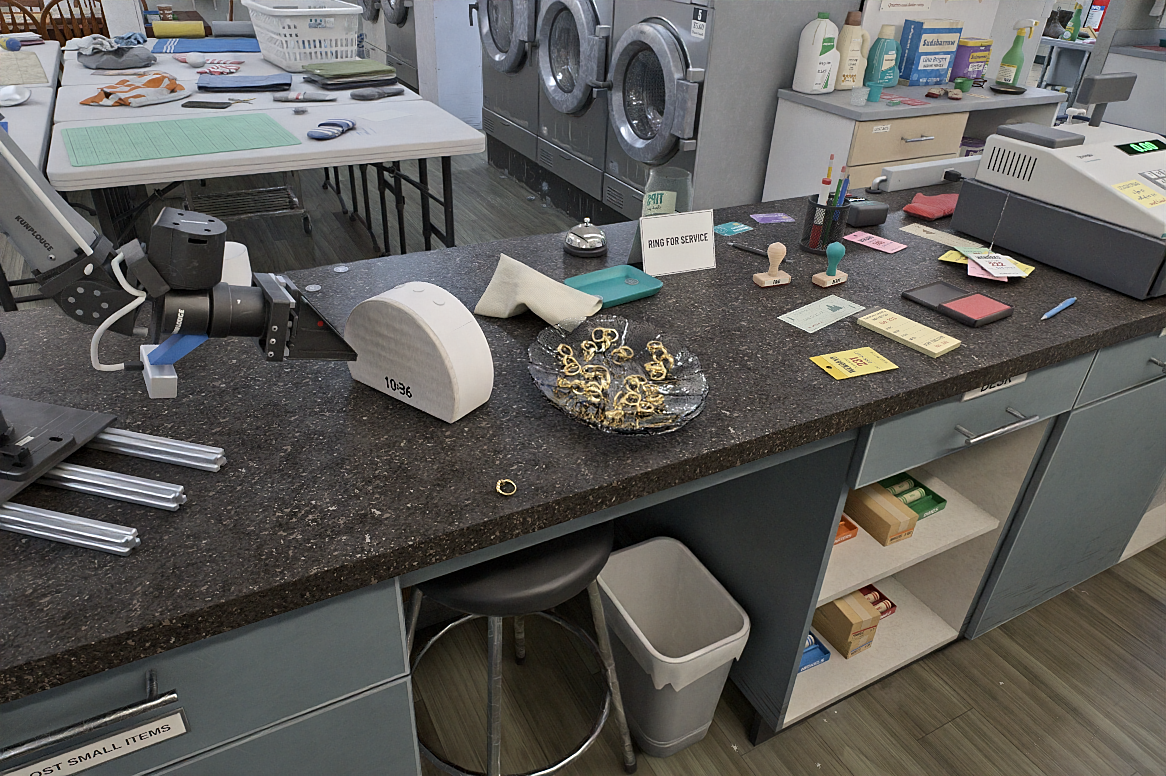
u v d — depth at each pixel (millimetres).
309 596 746
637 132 3460
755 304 1299
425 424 957
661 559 1667
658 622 1743
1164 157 1531
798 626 1387
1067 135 1493
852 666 1653
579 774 1545
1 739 695
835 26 3017
